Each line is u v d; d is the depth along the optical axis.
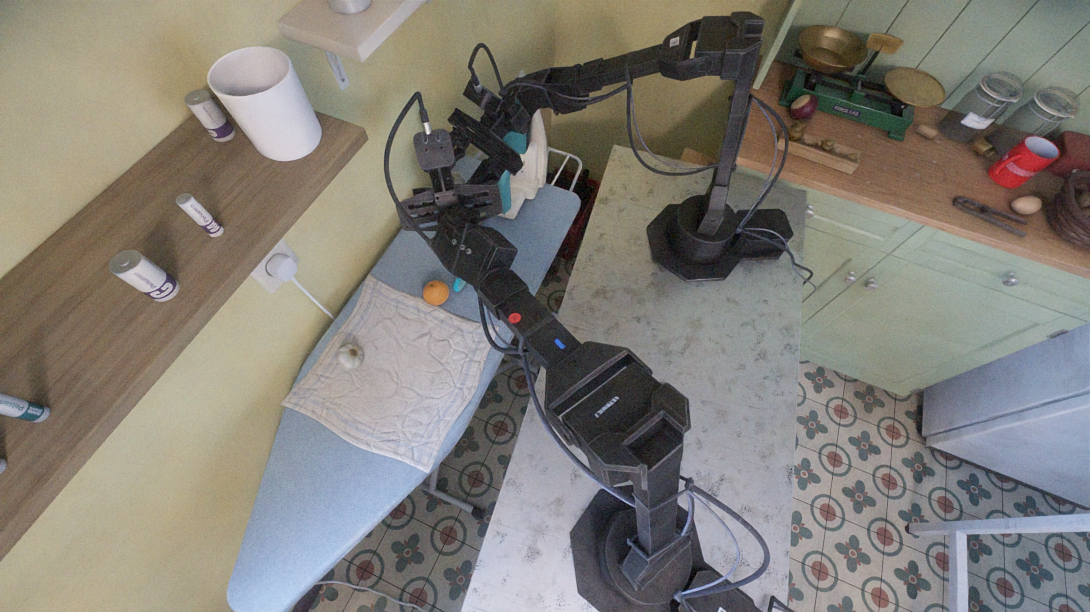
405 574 1.450
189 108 0.476
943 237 1.084
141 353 0.395
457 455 1.623
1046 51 1.045
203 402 0.710
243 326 0.728
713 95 1.470
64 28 0.402
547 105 0.763
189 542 0.796
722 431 0.794
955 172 1.117
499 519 0.719
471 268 0.508
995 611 1.454
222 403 0.748
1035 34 1.029
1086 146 1.095
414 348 0.858
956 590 1.292
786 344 0.875
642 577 0.542
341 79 0.721
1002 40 1.062
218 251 0.445
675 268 0.936
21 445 0.357
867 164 1.119
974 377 1.535
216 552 0.876
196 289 0.425
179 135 0.515
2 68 0.376
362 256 0.963
